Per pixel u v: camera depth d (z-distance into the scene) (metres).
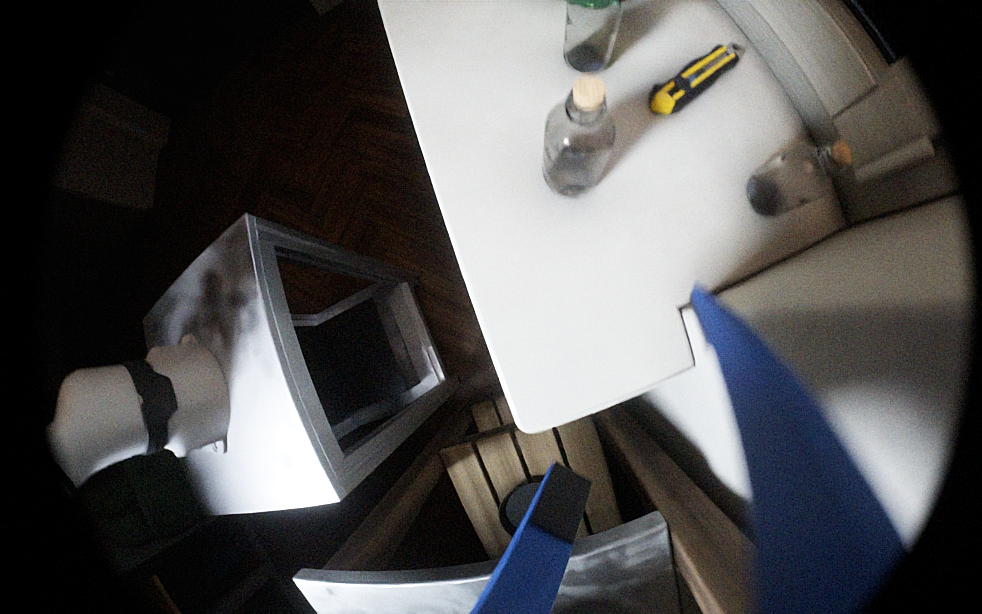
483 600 0.072
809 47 0.137
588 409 0.217
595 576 0.182
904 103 0.076
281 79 1.191
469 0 0.235
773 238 0.206
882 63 0.082
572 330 0.220
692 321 0.203
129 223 1.162
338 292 1.110
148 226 1.280
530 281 0.223
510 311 0.223
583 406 0.217
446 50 0.234
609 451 0.933
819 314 0.084
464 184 0.229
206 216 1.204
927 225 0.068
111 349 1.326
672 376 0.213
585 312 0.219
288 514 1.117
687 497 0.209
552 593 0.078
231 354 0.335
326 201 1.127
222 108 1.234
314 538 1.103
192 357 0.308
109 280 1.349
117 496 0.489
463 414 0.844
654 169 0.217
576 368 0.219
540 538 0.096
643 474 0.275
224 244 0.342
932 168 0.079
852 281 0.081
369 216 1.107
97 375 0.155
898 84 0.073
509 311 0.223
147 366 0.229
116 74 0.795
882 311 0.053
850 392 0.070
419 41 0.237
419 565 1.058
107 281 1.355
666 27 0.218
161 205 1.267
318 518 1.102
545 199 0.223
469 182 0.228
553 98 0.225
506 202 0.226
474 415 0.915
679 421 0.280
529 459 0.574
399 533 0.352
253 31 1.256
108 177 0.874
